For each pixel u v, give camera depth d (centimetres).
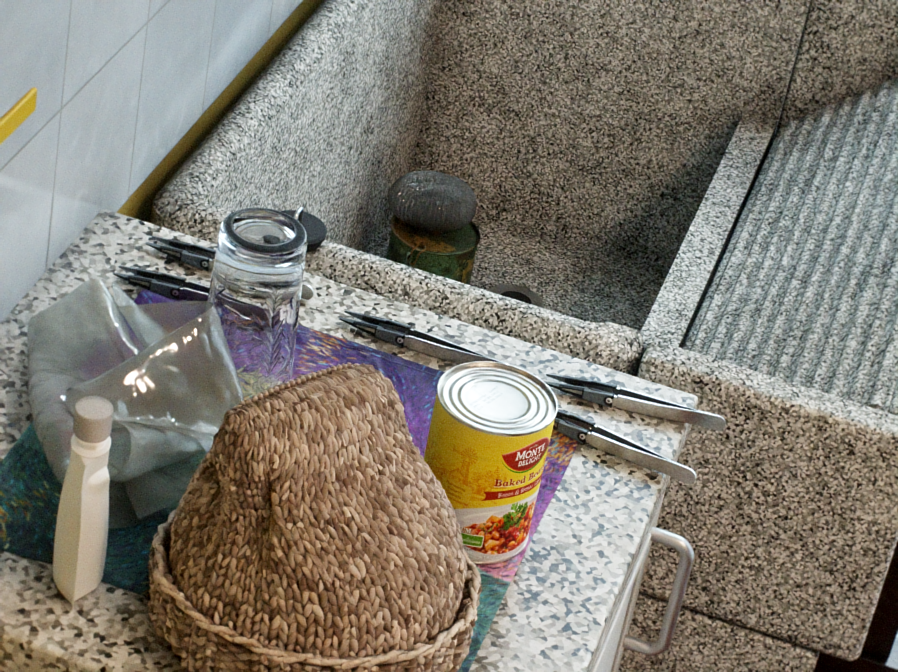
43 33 166.8
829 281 217.7
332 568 145.7
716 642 201.6
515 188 274.1
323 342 180.0
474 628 157.2
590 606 161.0
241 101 213.2
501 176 273.8
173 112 199.7
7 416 166.9
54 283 180.5
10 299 176.0
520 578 162.1
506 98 269.1
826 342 207.3
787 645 200.0
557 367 182.6
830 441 189.7
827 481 191.5
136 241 186.7
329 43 225.6
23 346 173.6
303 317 182.3
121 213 197.2
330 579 145.7
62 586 153.0
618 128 267.0
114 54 181.9
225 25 206.3
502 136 271.5
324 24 226.5
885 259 216.8
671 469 173.4
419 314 185.2
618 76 264.1
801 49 256.9
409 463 150.9
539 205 274.2
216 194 203.8
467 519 160.5
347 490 146.5
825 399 190.6
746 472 193.2
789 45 257.0
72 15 171.1
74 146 179.4
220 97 214.0
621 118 266.4
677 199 269.0
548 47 264.9
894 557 291.0
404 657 147.0
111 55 181.3
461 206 254.0
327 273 195.5
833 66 256.7
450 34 267.4
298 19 230.9
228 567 147.1
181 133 203.4
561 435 175.6
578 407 178.9
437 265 254.8
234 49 210.9
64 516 150.7
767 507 194.2
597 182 270.8
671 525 197.5
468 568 156.3
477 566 162.3
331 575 145.7
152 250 186.1
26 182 172.1
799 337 212.1
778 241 232.7
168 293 181.0
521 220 275.5
